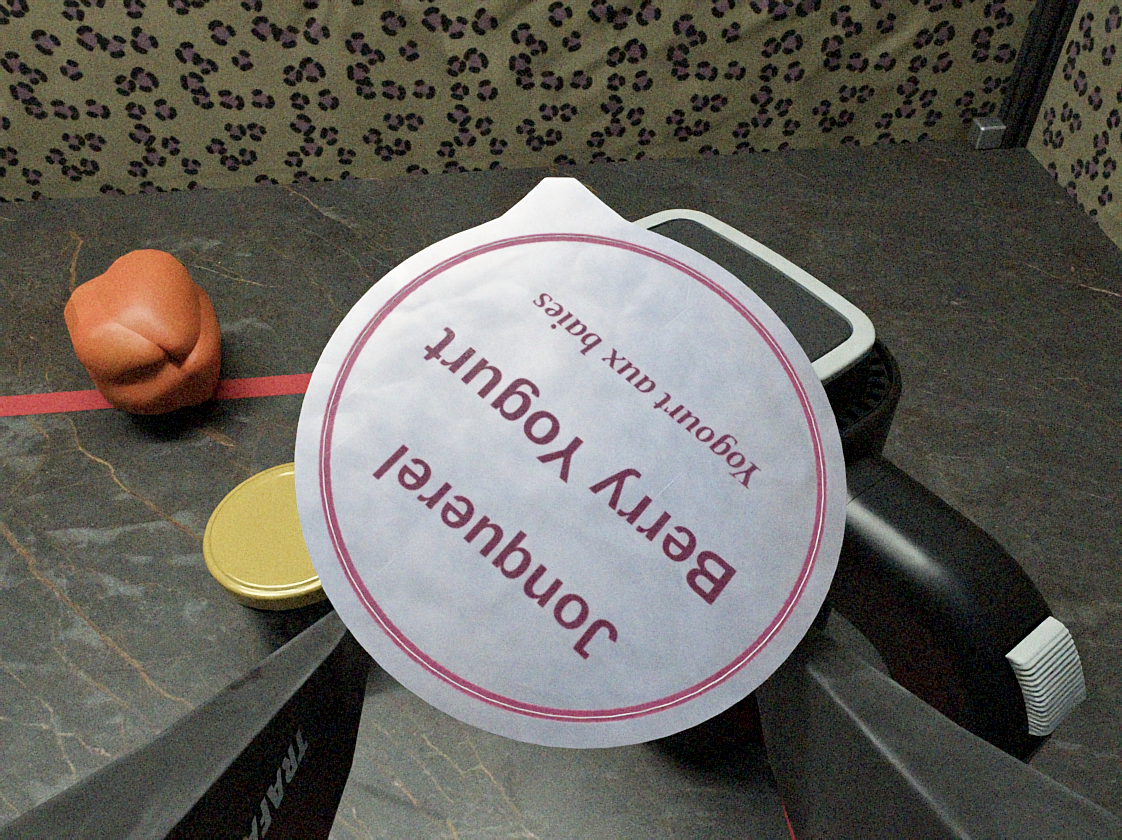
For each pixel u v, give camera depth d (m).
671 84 0.629
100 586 0.405
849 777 0.091
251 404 0.488
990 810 0.075
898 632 0.222
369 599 0.094
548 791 0.337
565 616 0.097
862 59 0.631
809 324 0.239
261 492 0.361
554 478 0.102
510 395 0.105
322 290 0.559
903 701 0.093
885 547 0.218
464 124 0.633
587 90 0.625
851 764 0.091
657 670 0.096
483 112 0.628
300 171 0.645
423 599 0.095
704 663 0.097
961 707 0.214
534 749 0.349
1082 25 0.598
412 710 0.361
